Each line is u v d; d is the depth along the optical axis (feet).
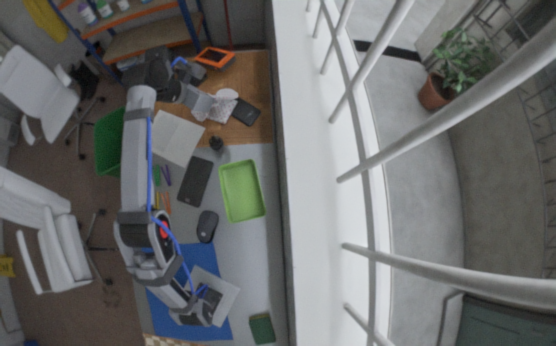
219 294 1.779
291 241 1.217
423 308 4.515
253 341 1.739
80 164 4.752
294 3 1.621
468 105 0.314
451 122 0.386
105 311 3.911
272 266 1.921
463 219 5.101
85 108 5.143
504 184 3.472
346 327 1.084
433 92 4.958
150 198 0.890
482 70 3.130
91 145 4.892
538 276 1.802
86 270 2.891
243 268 1.905
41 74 2.643
